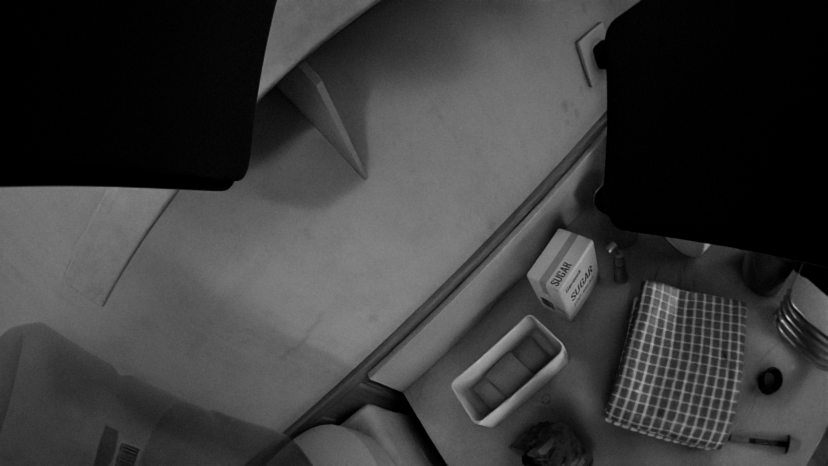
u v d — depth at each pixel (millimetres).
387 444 385
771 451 141
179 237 265
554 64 367
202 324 315
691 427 195
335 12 78
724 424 171
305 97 168
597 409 315
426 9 269
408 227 384
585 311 399
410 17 267
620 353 336
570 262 353
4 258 159
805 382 145
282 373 399
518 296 480
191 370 332
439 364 491
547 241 484
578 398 337
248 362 366
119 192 71
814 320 164
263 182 283
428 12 271
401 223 377
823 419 105
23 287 182
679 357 240
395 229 377
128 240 78
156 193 78
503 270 463
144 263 256
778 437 142
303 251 336
